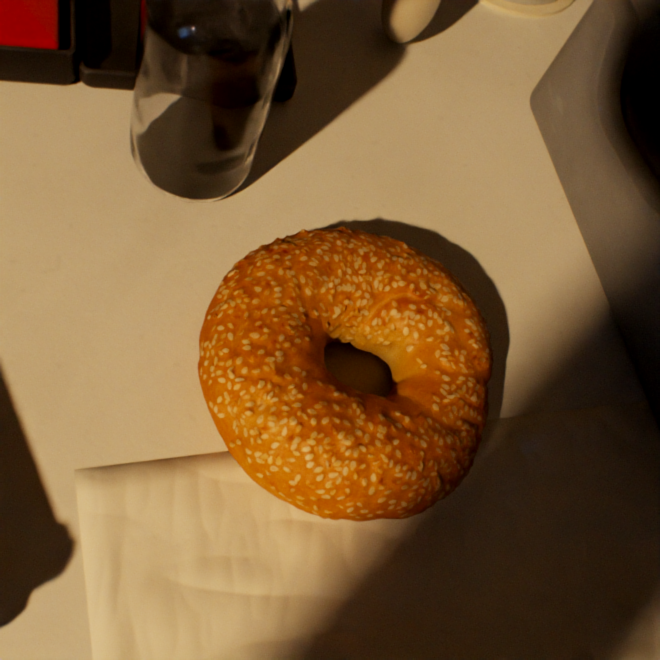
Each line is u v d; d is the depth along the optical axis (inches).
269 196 11.17
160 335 9.94
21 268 9.85
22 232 10.05
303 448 8.66
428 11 12.06
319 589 9.13
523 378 10.96
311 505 8.92
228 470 9.44
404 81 12.67
